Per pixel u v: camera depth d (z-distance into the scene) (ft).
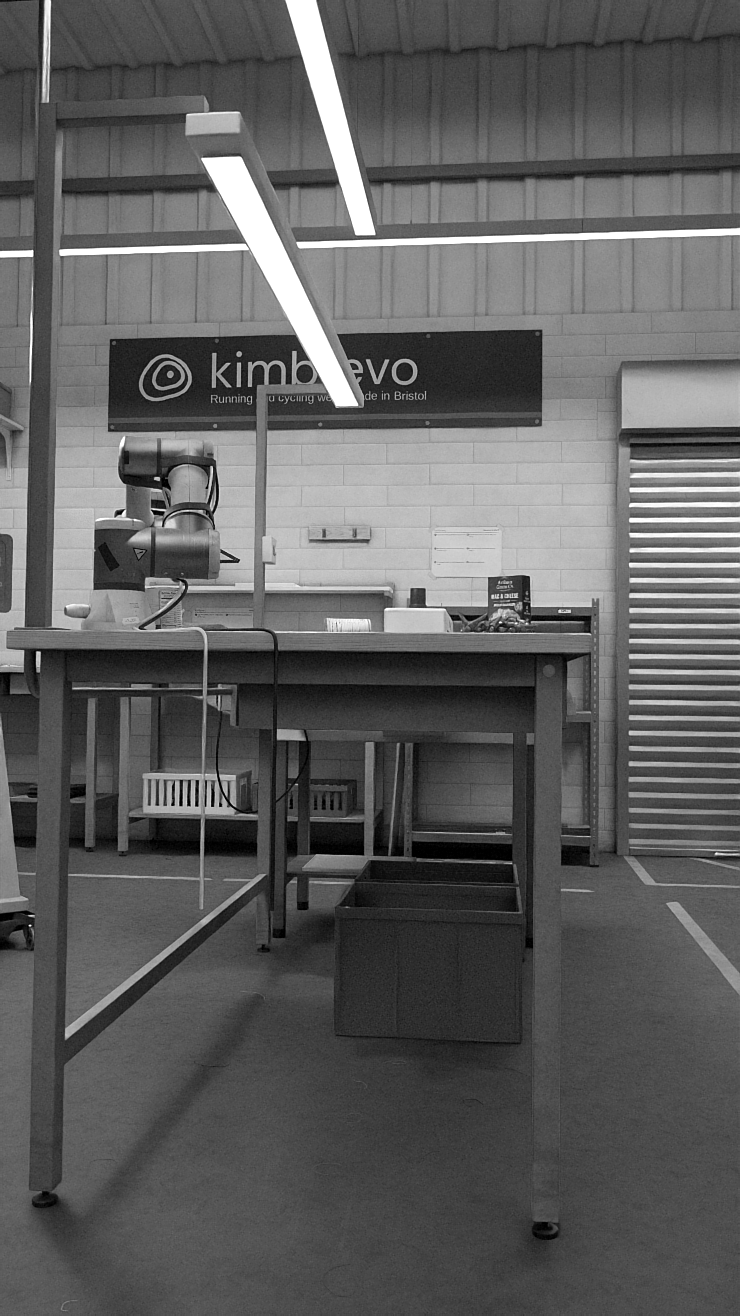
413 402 18.894
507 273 19.021
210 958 10.877
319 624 18.942
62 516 19.493
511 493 18.680
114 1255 5.197
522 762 10.936
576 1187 5.964
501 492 18.699
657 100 18.862
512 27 18.585
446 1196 5.840
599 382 18.597
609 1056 8.103
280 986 9.891
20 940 11.545
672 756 18.026
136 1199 5.765
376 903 9.602
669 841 17.968
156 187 19.603
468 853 18.004
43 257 5.864
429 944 8.475
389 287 19.168
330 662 5.633
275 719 5.421
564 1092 7.368
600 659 18.424
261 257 7.347
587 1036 8.565
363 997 8.512
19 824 19.367
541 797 5.472
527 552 18.618
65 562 19.455
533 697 5.679
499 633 5.395
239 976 10.215
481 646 5.399
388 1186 5.949
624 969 10.635
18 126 20.054
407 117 19.306
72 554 19.449
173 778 17.498
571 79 19.030
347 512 18.961
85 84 19.949
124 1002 6.830
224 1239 5.359
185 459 6.798
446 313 19.107
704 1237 5.434
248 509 19.148
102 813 19.217
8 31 18.866
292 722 5.805
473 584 18.694
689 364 17.794
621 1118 6.932
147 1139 6.528
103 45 19.247
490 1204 5.755
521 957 8.412
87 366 19.550
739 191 18.661
